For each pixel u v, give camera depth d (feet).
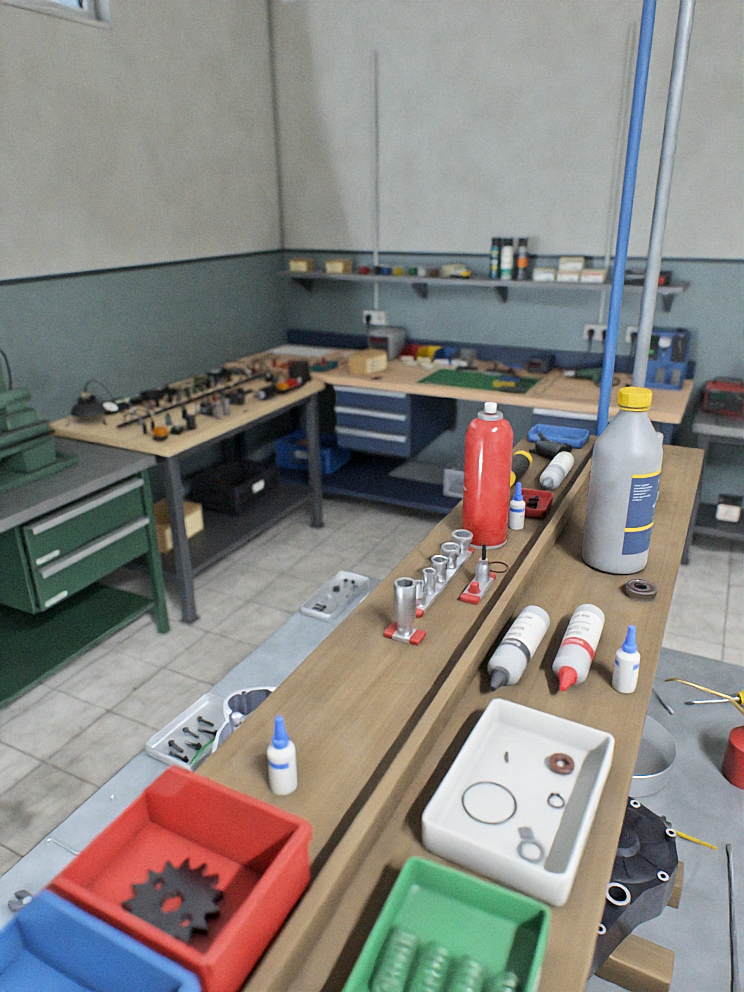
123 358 11.903
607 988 2.904
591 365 13.212
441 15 12.436
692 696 4.594
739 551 12.804
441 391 12.145
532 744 2.082
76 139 10.424
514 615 2.745
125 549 9.481
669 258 12.125
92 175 10.773
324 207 14.674
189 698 9.178
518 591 2.779
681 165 11.585
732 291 11.870
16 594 8.436
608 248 12.455
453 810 1.860
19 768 8.072
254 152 14.075
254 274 14.701
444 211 13.584
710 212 11.626
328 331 15.639
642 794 3.806
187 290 13.009
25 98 9.617
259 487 12.942
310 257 15.216
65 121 10.215
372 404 12.969
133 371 12.149
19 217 9.818
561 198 12.572
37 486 8.583
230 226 13.789
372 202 14.171
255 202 14.353
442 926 1.564
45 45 9.752
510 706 2.119
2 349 9.908
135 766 4.077
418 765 1.986
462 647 2.553
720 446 12.788
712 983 2.918
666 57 11.180
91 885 1.664
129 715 8.886
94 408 10.517
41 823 7.351
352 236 14.614
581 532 3.419
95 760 8.174
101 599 10.358
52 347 10.629
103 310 11.369
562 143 12.264
